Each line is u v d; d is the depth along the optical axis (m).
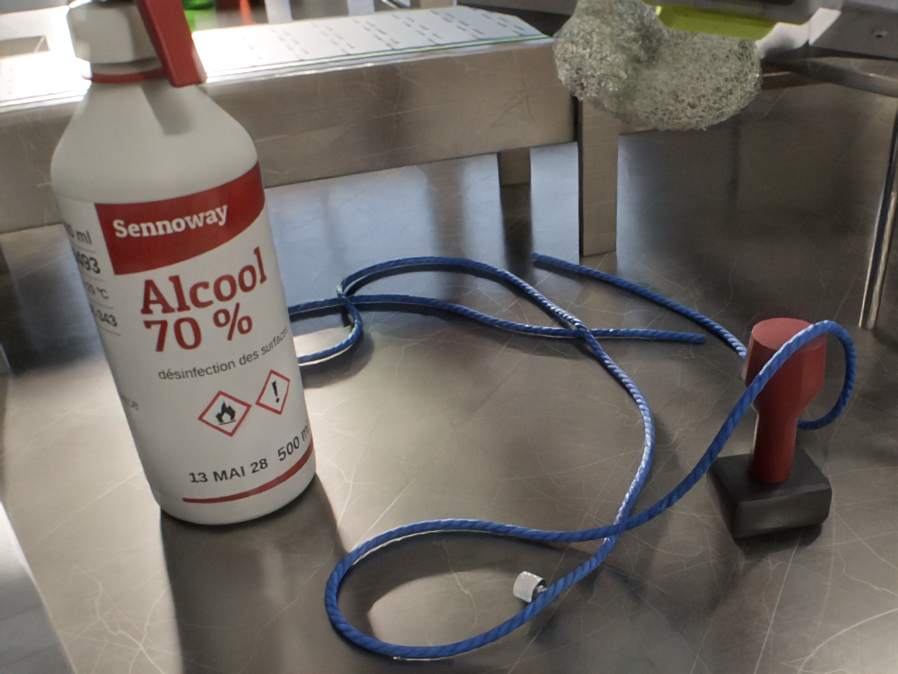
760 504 0.399
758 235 0.664
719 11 0.281
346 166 0.544
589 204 0.612
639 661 0.357
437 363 0.524
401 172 0.756
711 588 0.388
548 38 0.563
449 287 0.596
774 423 0.389
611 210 0.621
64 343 0.541
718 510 0.414
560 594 0.384
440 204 0.703
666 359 0.529
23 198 0.480
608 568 0.397
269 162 0.524
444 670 0.353
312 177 0.539
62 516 0.420
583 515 0.423
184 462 0.391
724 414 0.487
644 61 0.342
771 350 0.364
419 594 0.384
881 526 0.419
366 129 0.537
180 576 0.390
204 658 0.356
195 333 0.358
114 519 0.418
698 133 0.838
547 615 0.375
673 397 0.499
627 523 0.392
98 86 0.322
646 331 0.545
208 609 0.376
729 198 0.717
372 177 0.747
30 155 0.471
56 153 0.333
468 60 0.539
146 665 0.352
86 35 0.308
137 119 0.322
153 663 0.353
